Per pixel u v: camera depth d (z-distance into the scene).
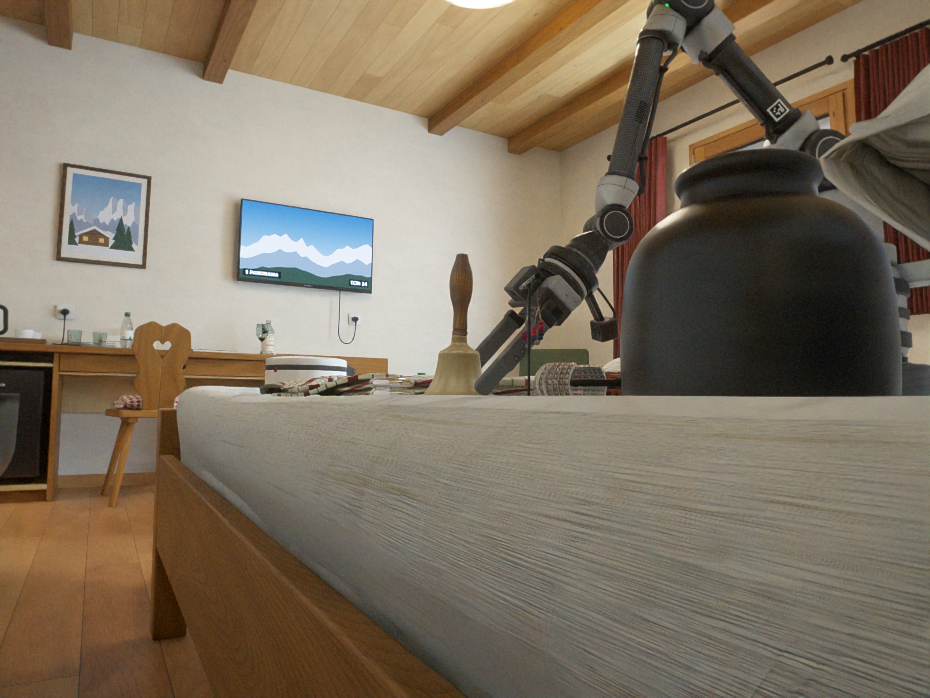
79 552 2.086
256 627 0.530
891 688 0.113
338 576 0.478
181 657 1.272
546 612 0.196
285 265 4.131
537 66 3.808
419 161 4.751
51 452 3.055
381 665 0.317
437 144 4.839
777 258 0.329
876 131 0.201
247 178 4.106
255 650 0.530
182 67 3.940
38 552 2.069
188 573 0.903
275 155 4.207
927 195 0.241
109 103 3.719
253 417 0.648
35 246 3.490
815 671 0.125
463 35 3.683
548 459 0.229
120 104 3.750
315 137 4.354
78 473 3.530
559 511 0.204
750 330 0.328
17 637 1.343
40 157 3.525
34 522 2.542
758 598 0.140
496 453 0.258
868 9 3.229
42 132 3.536
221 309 3.977
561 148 5.358
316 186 4.337
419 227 4.718
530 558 0.205
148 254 3.783
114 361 3.216
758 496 0.155
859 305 0.327
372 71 4.110
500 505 0.231
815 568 0.133
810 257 0.327
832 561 0.131
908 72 2.969
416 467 0.297
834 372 0.320
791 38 3.609
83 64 3.659
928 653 0.111
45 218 3.522
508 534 0.219
